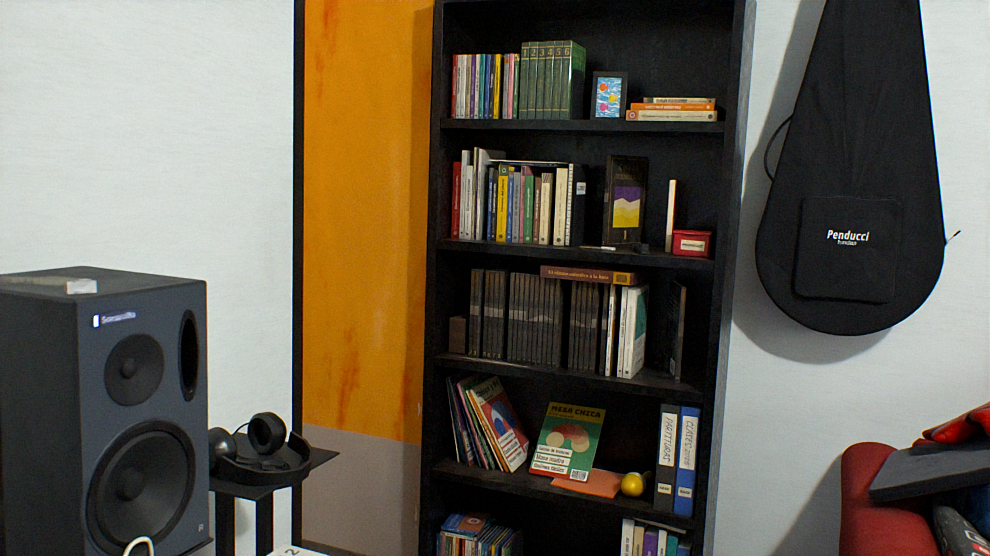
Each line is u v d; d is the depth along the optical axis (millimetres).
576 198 2310
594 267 2274
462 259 2555
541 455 2484
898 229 2021
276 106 1744
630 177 2345
